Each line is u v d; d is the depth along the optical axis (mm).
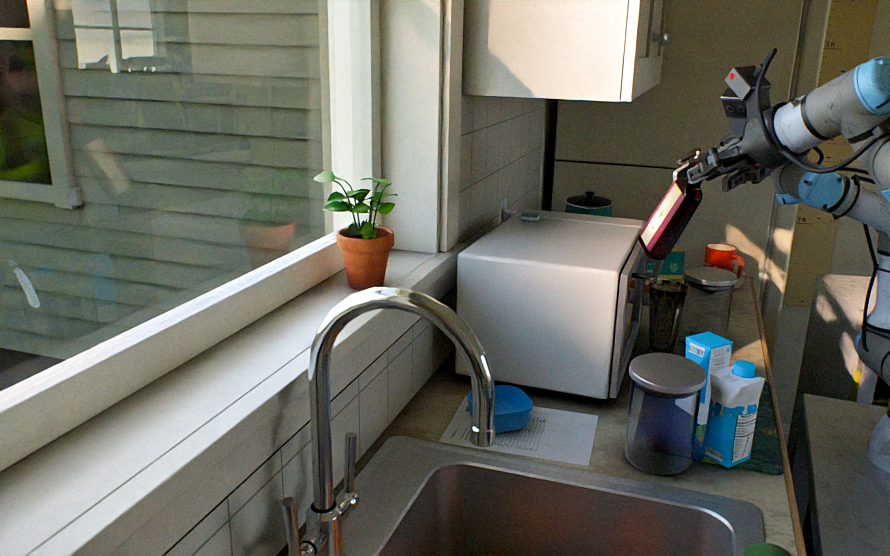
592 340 1268
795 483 1563
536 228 1502
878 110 835
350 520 977
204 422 747
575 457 1145
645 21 1472
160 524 675
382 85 1319
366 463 1115
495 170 1697
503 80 1342
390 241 1144
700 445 1182
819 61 1925
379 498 1026
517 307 1299
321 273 1188
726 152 992
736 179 1106
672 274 2046
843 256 2736
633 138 2121
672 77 2045
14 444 664
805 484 1555
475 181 1552
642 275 1274
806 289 2794
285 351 923
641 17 1296
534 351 1311
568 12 1276
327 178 1131
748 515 1008
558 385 1312
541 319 1290
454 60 1304
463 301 1331
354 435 919
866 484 1222
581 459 1139
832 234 2714
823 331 2237
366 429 1138
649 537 1055
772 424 1255
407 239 1385
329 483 851
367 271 1143
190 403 785
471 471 1121
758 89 942
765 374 1457
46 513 599
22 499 616
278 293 1069
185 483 676
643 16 1419
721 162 1032
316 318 1036
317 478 845
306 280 1144
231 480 779
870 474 1251
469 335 741
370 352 1096
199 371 861
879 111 836
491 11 1316
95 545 575
